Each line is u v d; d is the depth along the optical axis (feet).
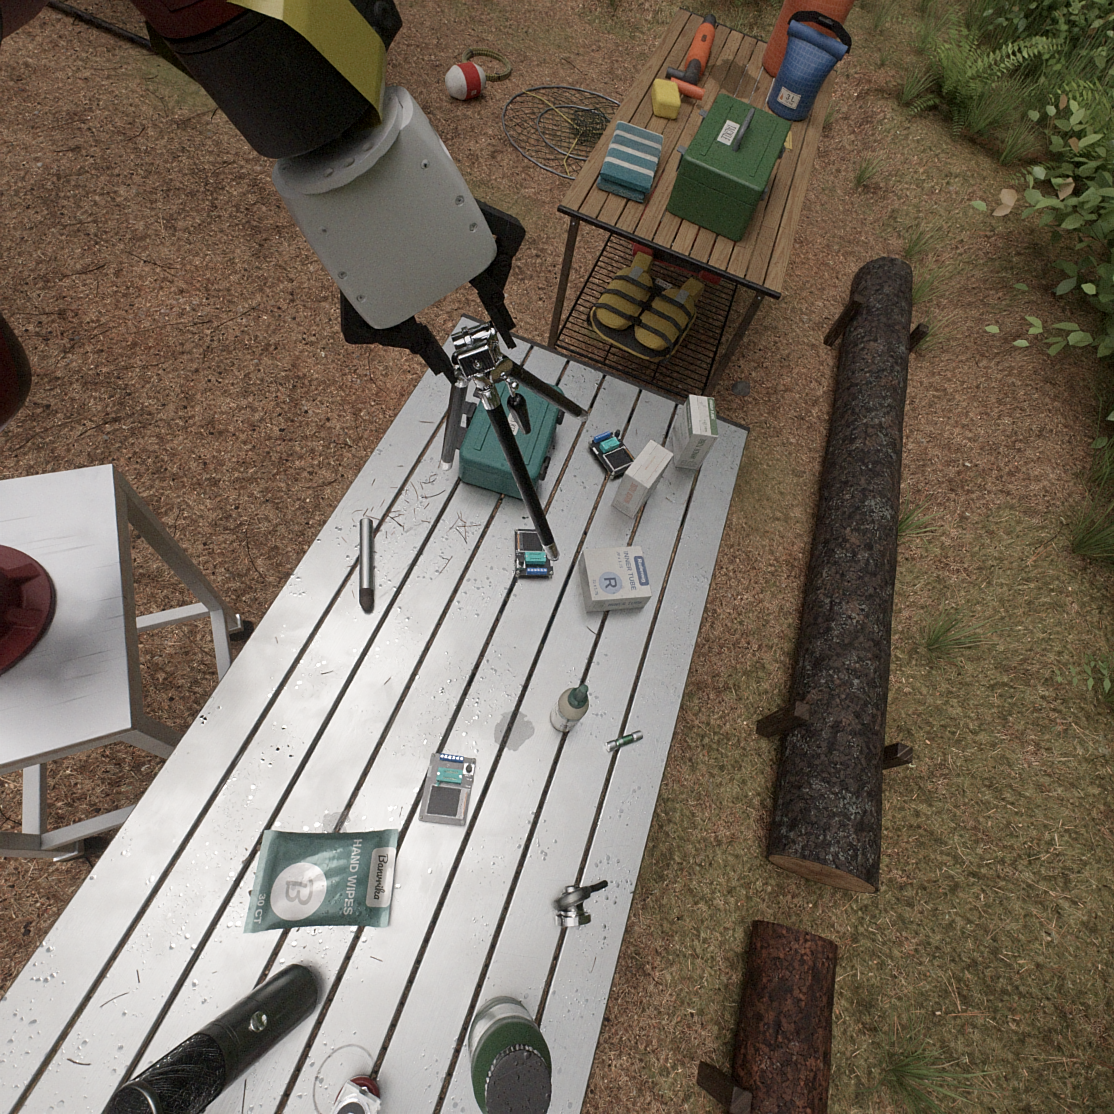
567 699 2.487
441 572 3.002
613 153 4.809
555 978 2.319
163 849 2.284
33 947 3.938
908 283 7.910
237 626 4.777
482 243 1.265
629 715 2.844
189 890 2.242
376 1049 2.132
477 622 2.916
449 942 2.310
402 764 2.566
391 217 1.140
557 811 2.592
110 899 2.192
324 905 2.201
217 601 4.355
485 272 1.362
